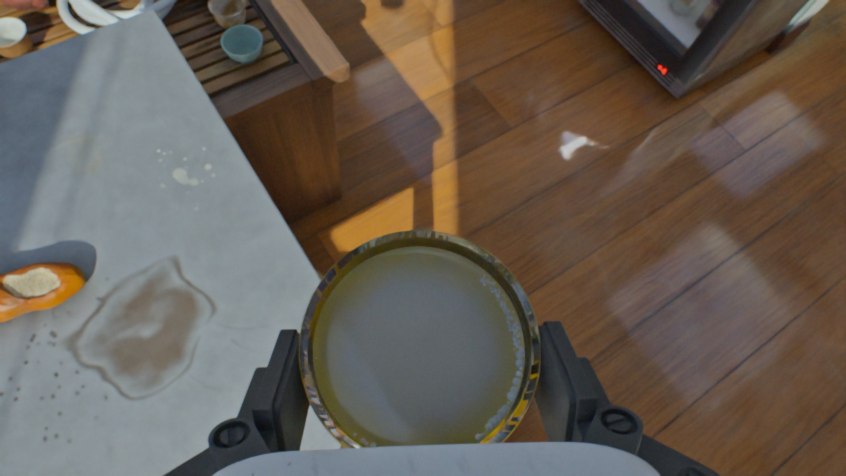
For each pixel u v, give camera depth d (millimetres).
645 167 1465
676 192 1440
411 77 1529
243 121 882
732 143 1526
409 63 1550
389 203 1353
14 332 420
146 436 397
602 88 1571
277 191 1144
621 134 1506
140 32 555
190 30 928
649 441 141
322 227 1310
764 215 1432
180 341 427
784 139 1547
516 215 1369
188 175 490
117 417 401
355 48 1557
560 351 164
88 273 445
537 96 1538
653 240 1372
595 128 1507
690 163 1484
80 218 464
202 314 438
